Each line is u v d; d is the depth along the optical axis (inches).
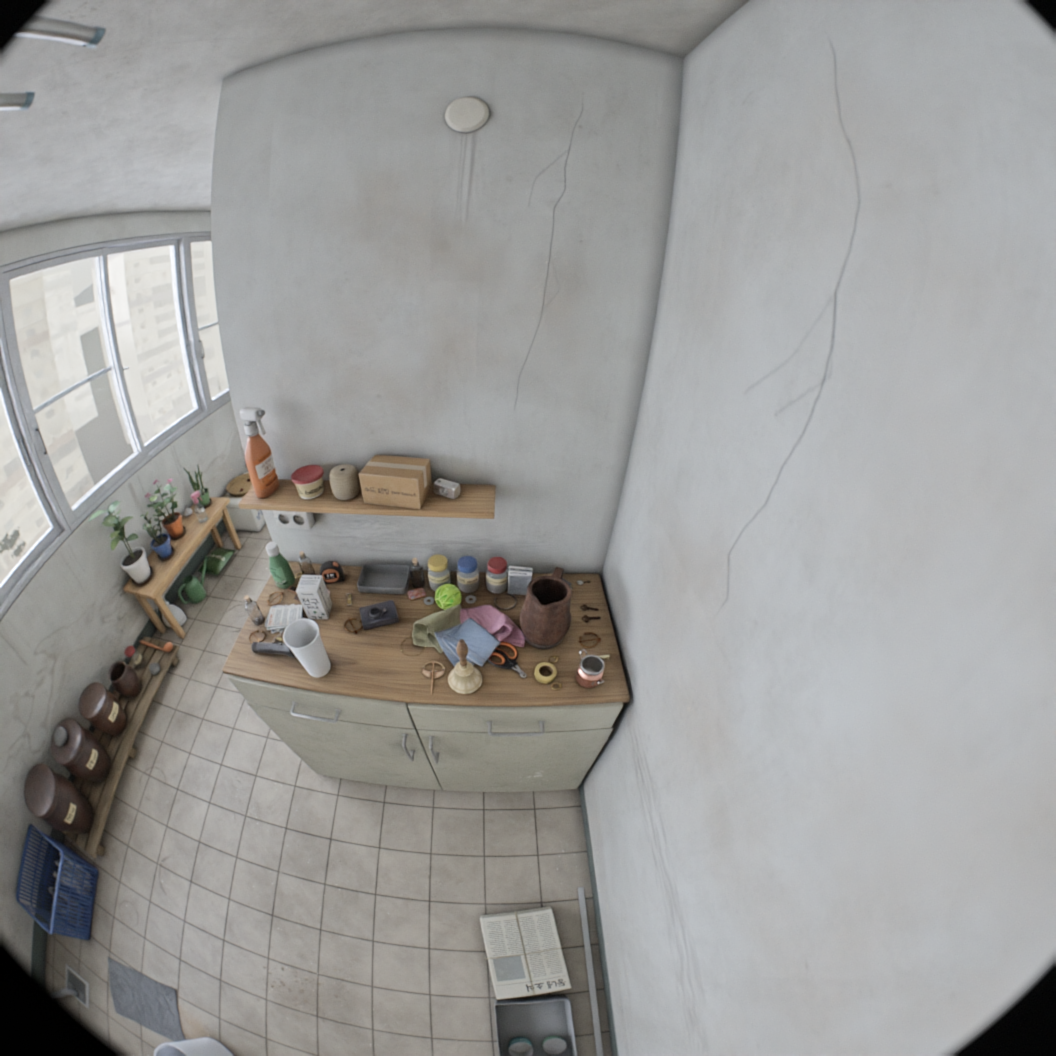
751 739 16.50
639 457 37.33
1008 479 5.53
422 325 31.75
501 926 30.72
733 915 12.24
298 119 19.33
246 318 28.94
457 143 23.12
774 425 17.29
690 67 17.85
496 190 25.78
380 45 16.39
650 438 34.50
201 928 18.32
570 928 32.69
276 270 27.04
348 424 36.22
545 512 43.59
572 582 47.33
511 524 44.20
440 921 32.19
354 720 33.94
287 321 29.86
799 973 5.82
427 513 36.26
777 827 12.39
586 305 31.77
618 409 37.42
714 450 23.38
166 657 55.29
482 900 35.91
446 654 36.84
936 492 8.27
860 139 7.75
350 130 21.05
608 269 30.04
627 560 39.85
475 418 37.03
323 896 31.43
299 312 29.59
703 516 24.66
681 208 25.08
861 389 11.48
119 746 35.79
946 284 6.69
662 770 26.14
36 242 17.84
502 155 24.06
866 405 11.30
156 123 15.37
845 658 11.60
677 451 28.89
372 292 29.61
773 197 14.45
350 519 42.46
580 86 20.53
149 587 54.78
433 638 38.30
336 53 16.01
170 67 8.40
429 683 34.05
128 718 40.99
